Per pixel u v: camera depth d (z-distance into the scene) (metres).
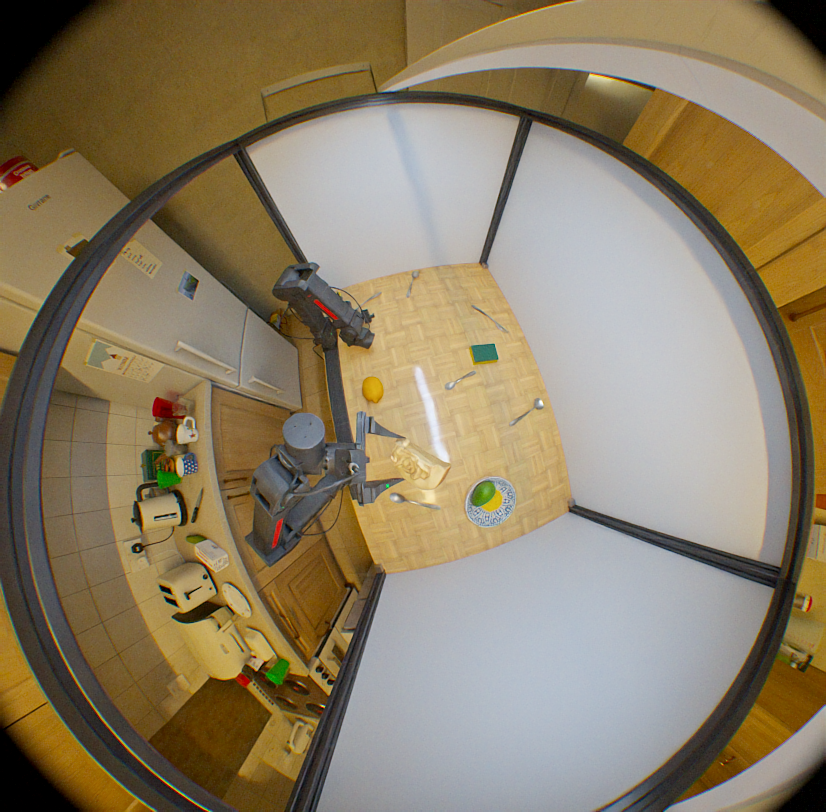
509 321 0.799
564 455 0.703
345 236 0.545
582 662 0.104
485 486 0.613
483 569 0.521
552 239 0.405
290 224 0.396
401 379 0.741
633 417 0.350
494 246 0.710
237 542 0.474
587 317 0.425
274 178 0.223
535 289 0.600
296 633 0.449
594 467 0.528
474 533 0.649
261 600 0.416
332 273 0.705
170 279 0.266
